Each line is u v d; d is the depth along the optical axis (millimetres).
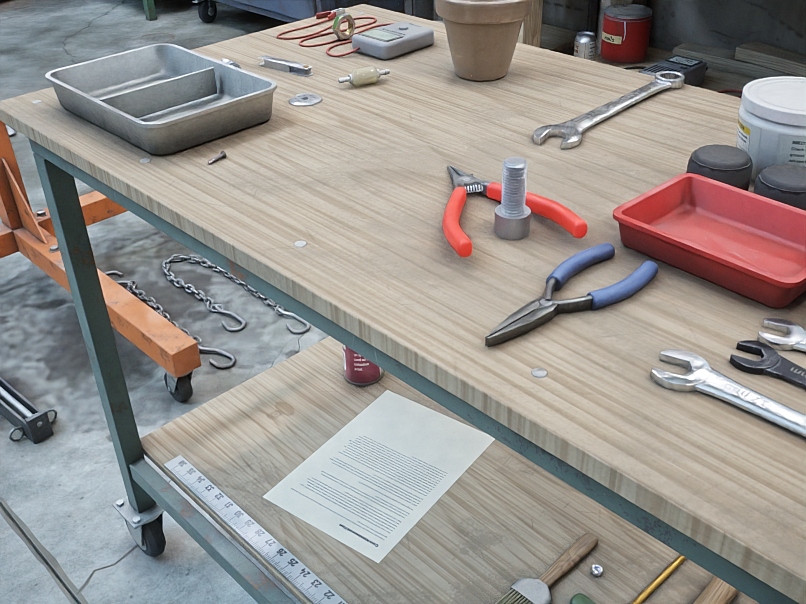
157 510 1409
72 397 1860
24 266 2335
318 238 746
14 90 3536
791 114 752
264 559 1166
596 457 514
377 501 1248
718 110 967
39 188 2744
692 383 558
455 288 673
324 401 1439
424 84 1066
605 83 1050
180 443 1363
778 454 511
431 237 742
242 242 744
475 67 1053
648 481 495
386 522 1214
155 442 1367
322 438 1364
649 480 496
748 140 795
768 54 2625
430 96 1030
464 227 755
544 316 623
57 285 2247
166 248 2395
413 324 634
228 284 2227
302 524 1216
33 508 1592
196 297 2180
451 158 878
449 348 608
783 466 502
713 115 955
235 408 1431
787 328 609
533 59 1134
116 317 1854
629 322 628
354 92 1049
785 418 527
